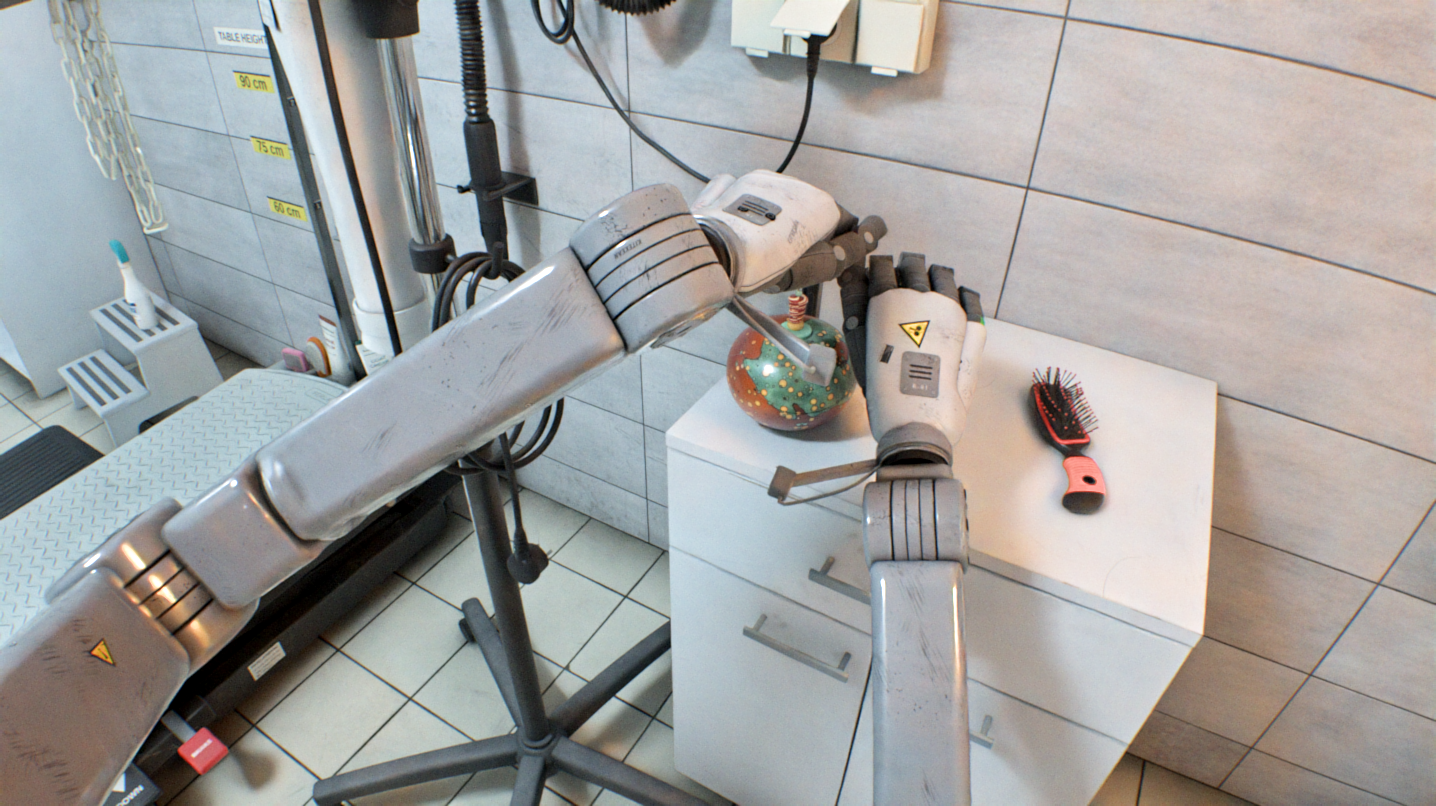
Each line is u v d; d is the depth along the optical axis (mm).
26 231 1961
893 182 1024
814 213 591
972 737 786
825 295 1092
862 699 909
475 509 887
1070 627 691
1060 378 857
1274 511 979
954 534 585
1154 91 813
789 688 962
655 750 1339
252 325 2189
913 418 663
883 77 959
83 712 350
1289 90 742
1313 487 936
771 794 1129
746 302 517
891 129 989
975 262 1024
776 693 983
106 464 1457
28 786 292
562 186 1320
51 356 2128
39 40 1820
